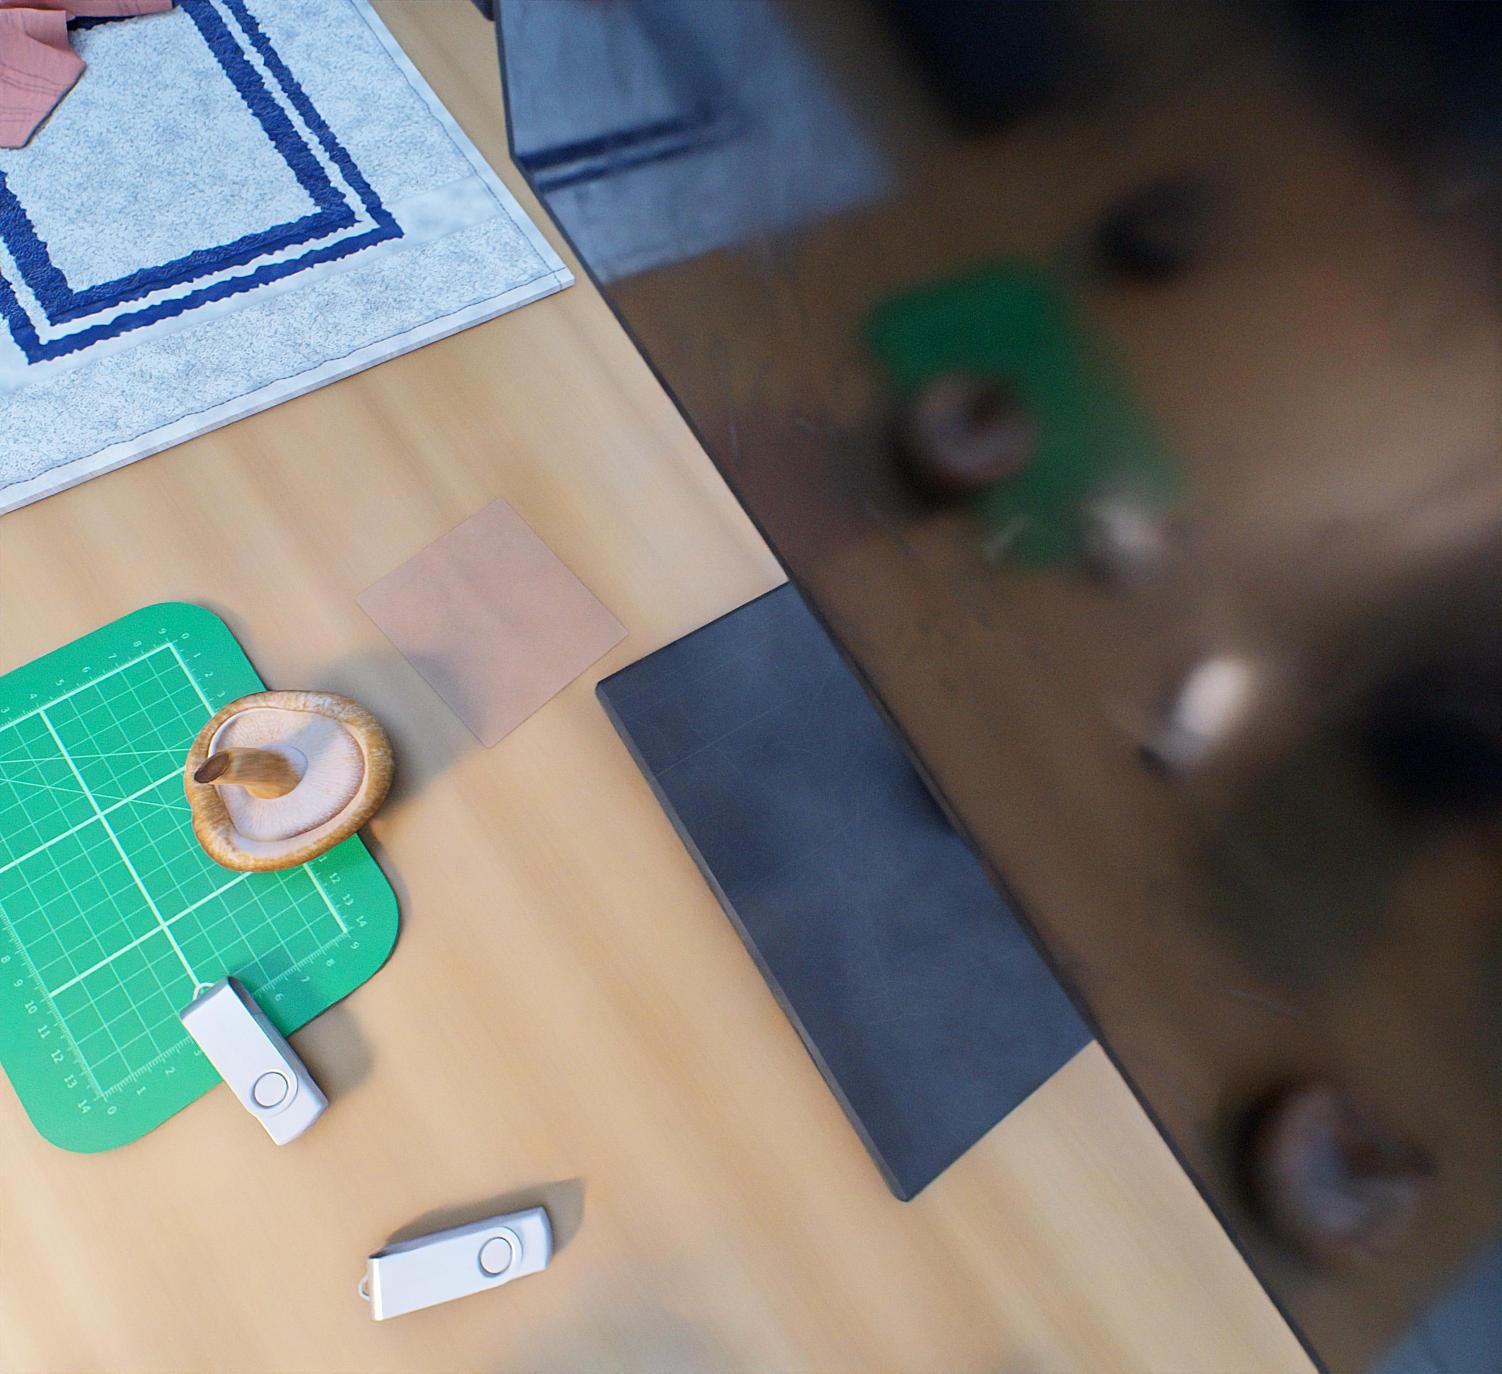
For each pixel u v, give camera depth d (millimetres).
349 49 429
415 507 359
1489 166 76
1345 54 81
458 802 323
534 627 351
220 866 298
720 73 164
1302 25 82
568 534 369
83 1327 253
